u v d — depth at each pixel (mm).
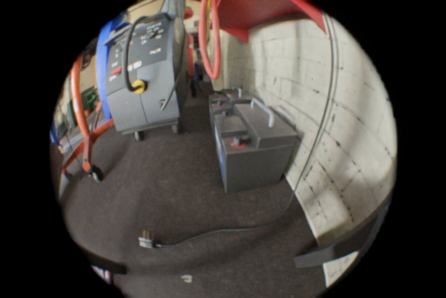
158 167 443
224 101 497
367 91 61
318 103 208
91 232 159
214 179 404
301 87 248
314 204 249
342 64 93
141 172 420
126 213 280
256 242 244
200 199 347
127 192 343
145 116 422
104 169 418
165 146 543
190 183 391
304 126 278
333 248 84
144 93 361
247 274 177
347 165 149
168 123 477
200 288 144
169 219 292
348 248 51
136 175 407
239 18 243
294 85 273
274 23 207
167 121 480
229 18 249
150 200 332
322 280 81
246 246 239
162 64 311
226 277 174
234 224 288
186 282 154
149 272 152
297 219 277
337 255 66
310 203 267
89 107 2239
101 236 175
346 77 101
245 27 349
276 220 281
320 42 111
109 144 588
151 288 106
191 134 612
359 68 53
